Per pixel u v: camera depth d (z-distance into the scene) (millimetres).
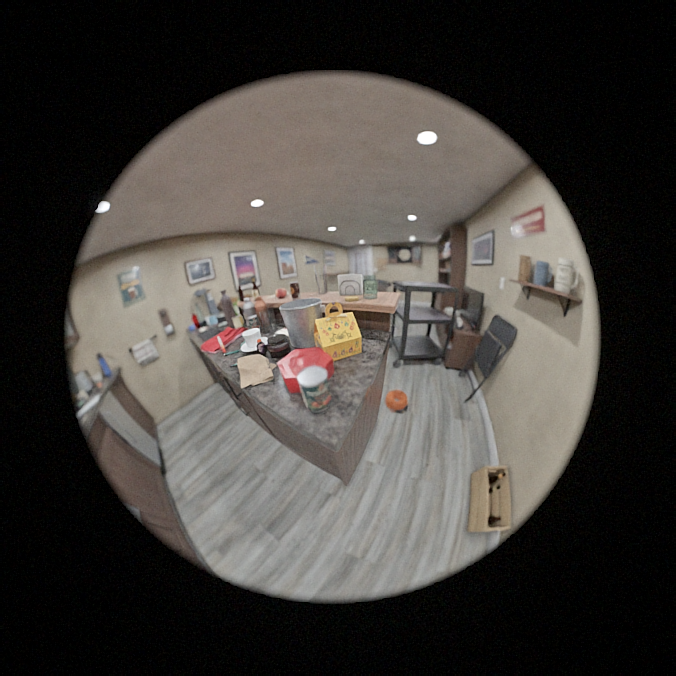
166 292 1014
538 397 293
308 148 453
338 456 361
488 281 1037
